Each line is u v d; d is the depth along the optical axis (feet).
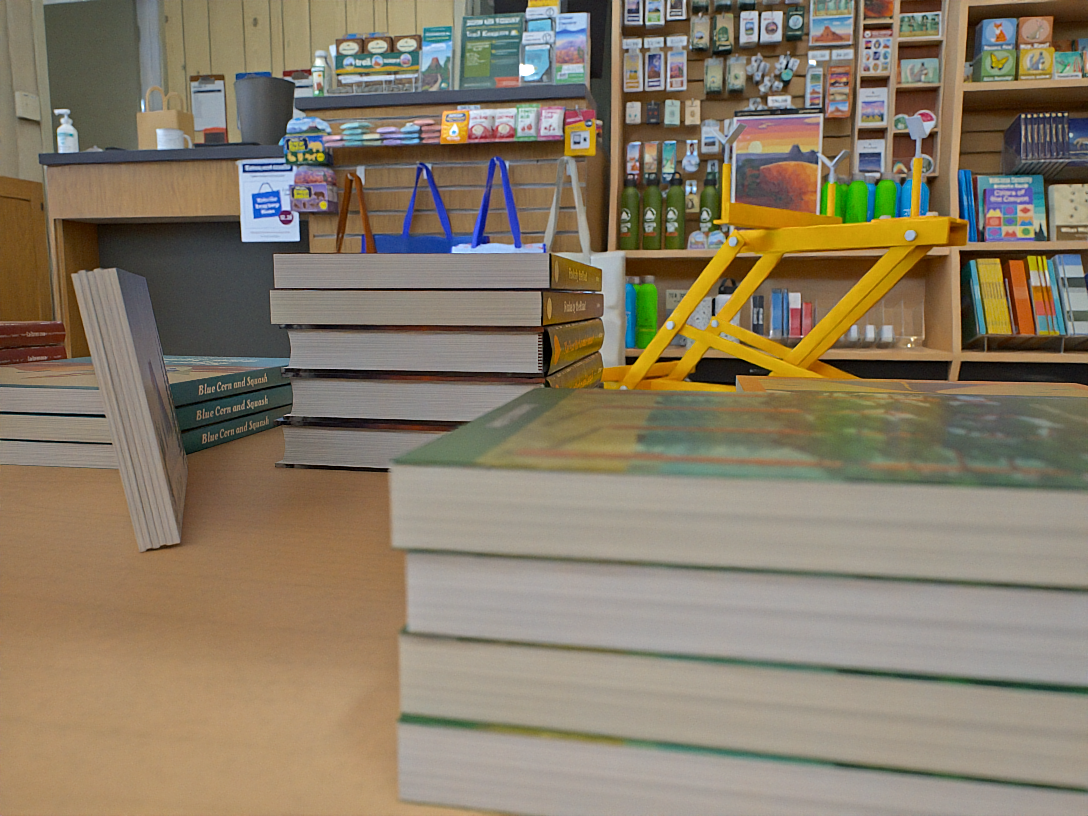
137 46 16.056
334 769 0.532
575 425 0.623
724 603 0.451
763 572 0.444
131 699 0.624
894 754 0.441
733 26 10.374
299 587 0.866
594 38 9.702
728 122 10.518
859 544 0.432
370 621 0.775
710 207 9.988
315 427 1.464
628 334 9.889
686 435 0.577
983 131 10.036
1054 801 0.427
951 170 9.408
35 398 1.465
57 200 9.862
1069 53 9.192
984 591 0.425
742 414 0.689
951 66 9.462
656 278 10.947
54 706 0.614
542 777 0.480
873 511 0.429
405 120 8.962
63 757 0.546
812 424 0.633
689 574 0.453
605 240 10.625
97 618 0.782
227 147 9.290
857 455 0.501
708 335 6.665
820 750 0.449
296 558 0.962
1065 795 0.425
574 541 0.460
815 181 9.585
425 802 0.497
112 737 0.571
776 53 10.320
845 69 9.796
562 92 8.535
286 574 0.907
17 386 1.478
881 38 9.795
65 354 2.344
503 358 1.394
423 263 1.387
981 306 9.217
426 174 8.789
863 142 10.095
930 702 0.434
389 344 1.429
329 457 1.465
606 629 0.465
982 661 0.430
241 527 1.092
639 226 10.891
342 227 8.991
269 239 9.420
